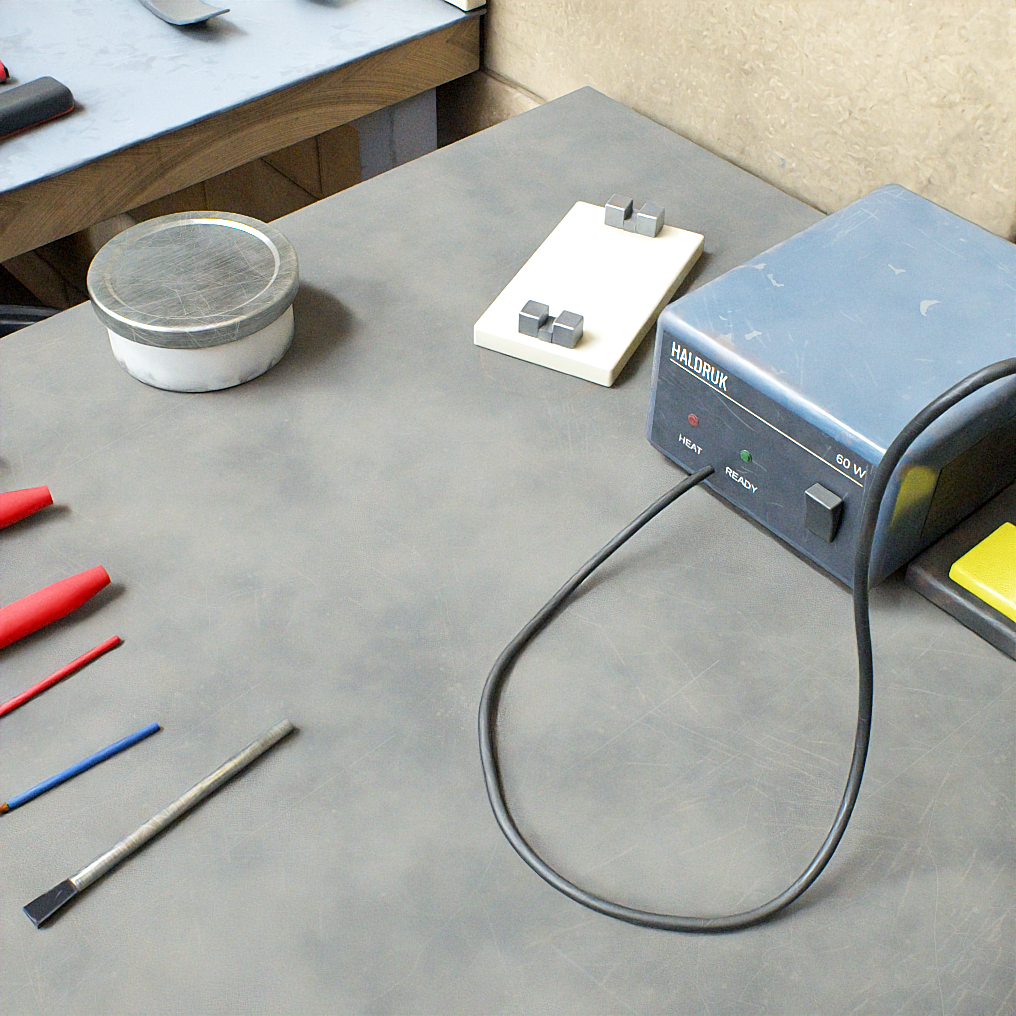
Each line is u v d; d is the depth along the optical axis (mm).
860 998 437
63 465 602
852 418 509
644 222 705
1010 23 645
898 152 725
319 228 732
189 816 479
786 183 794
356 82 881
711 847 474
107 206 807
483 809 483
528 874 466
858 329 547
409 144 963
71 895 453
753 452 549
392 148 955
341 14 905
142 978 438
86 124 802
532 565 565
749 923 450
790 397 521
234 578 557
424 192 758
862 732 450
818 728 510
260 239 656
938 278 572
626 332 654
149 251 648
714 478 575
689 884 464
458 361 656
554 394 640
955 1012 434
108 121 805
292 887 461
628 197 714
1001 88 664
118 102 821
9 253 780
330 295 691
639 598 553
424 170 774
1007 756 502
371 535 575
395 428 622
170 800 484
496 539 575
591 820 481
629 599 553
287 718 509
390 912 455
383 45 876
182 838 473
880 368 530
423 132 965
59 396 634
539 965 443
